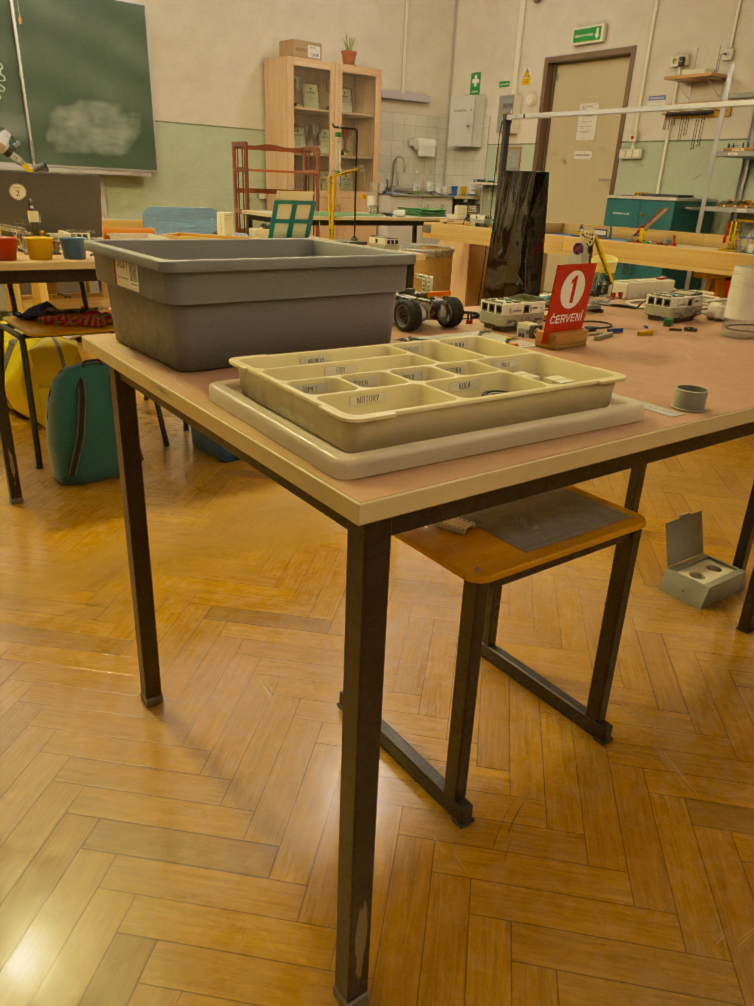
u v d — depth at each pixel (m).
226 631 1.736
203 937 1.044
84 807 1.246
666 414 0.931
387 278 1.164
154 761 1.347
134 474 1.299
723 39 5.666
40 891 1.102
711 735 1.474
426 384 0.830
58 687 1.528
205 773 1.325
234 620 1.780
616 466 0.908
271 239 1.336
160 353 1.064
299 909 1.089
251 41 6.641
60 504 2.353
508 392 0.802
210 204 6.905
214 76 6.558
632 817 1.273
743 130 5.671
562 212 7.263
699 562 2.048
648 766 1.387
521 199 1.470
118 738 1.398
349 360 0.914
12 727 1.416
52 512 2.296
